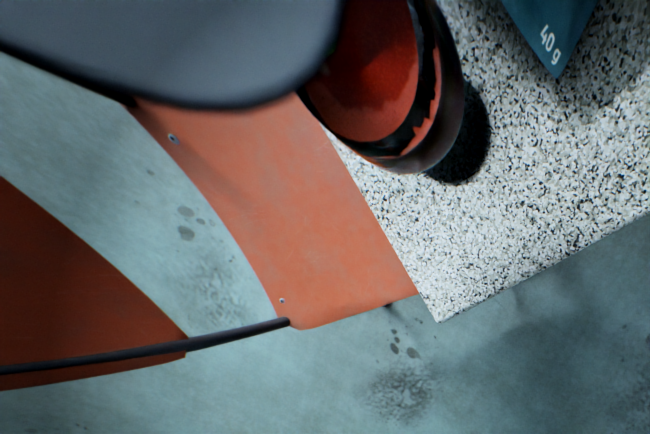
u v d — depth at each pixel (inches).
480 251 15.05
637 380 45.62
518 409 49.87
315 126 25.51
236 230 28.95
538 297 44.26
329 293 29.32
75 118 47.11
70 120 47.28
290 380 54.68
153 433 61.76
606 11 12.16
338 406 54.82
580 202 13.83
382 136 9.53
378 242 27.34
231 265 49.96
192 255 50.38
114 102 45.82
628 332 43.83
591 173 13.46
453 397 51.01
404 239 15.44
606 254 41.38
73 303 22.26
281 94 2.16
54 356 21.29
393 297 28.33
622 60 12.38
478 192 14.33
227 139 26.87
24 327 21.20
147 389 58.98
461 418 51.93
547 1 11.45
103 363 22.02
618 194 13.54
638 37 12.19
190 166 27.91
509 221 14.47
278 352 53.38
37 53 2.00
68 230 23.27
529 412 49.73
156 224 49.71
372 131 9.54
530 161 13.67
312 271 29.02
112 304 23.06
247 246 29.24
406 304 47.55
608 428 48.48
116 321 22.89
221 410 58.61
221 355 55.13
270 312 51.39
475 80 13.19
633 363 44.99
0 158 49.92
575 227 14.14
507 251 14.86
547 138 13.35
